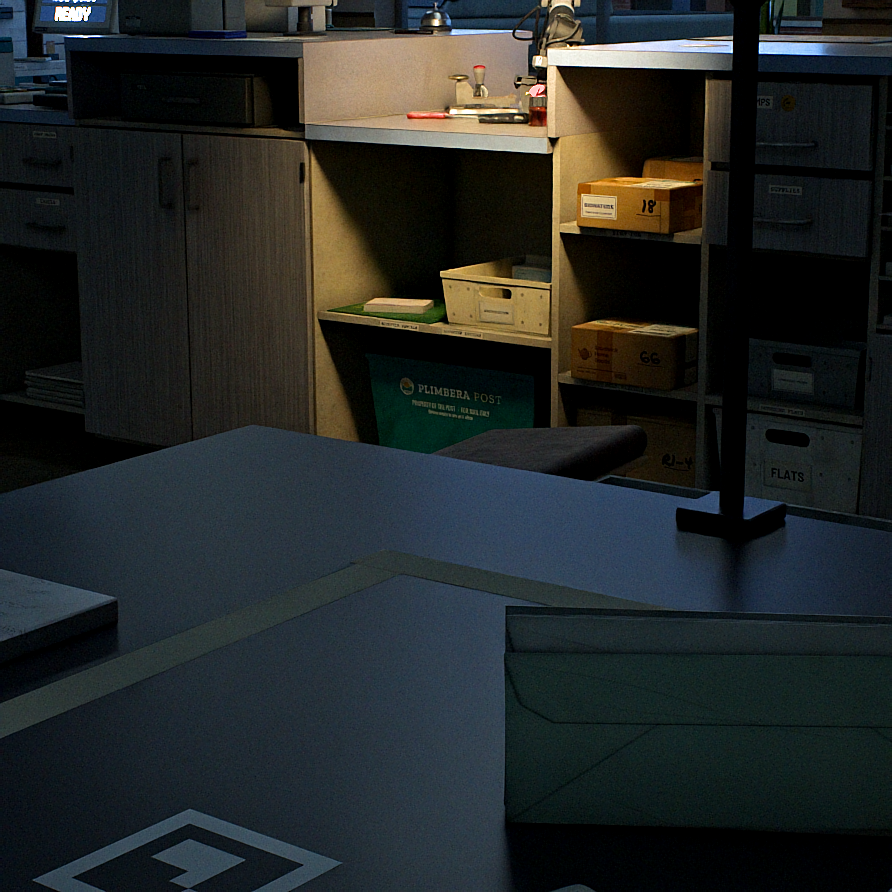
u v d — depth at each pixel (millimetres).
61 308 5754
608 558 1366
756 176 3850
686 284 4631
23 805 967
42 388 5525
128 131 4829
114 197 4901
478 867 898
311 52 4478
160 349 4908
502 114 4470
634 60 3958
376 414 4677
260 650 1185
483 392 4468
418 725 1067
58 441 5476
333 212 4618
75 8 5773
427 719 1075
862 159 3713
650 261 4488
